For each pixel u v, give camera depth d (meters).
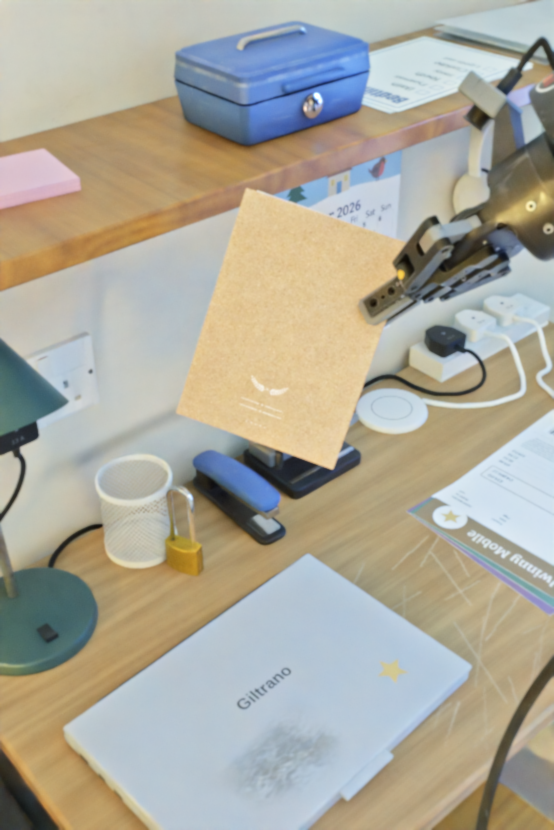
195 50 0.851
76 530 1.143
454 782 0.862
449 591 1.047
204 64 0.835
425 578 1.063
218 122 0.854
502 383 1.366
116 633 1.005
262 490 1.095
